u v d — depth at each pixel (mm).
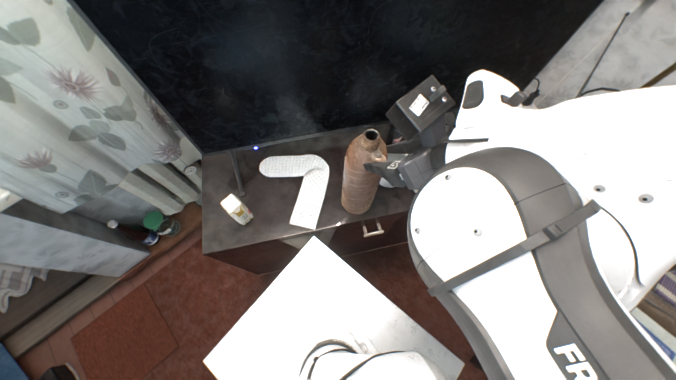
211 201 705
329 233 724
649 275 145
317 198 702
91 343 1181
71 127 599
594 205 112
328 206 695
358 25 444
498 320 113
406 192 710
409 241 167
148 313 1234
